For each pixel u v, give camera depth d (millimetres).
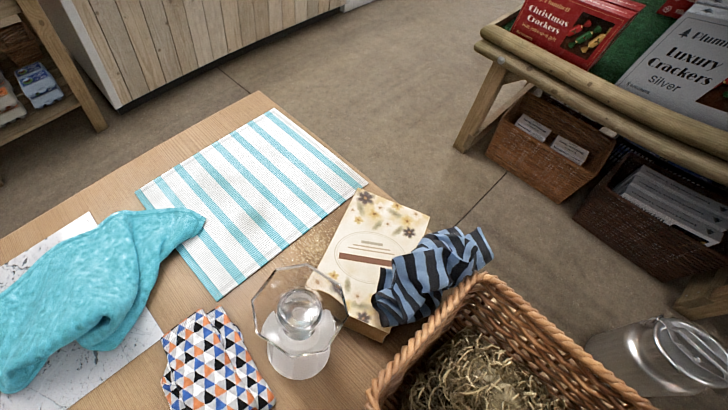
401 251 443
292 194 535
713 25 918
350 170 561
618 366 1111
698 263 1275
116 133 1871
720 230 1276
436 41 2393
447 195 1660
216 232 499
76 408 375
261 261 476
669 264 1461
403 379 391
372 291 415
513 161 1692
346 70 2171
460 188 1684
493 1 2779
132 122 1916
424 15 2596
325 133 1867
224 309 443
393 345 420
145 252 465
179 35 1792
